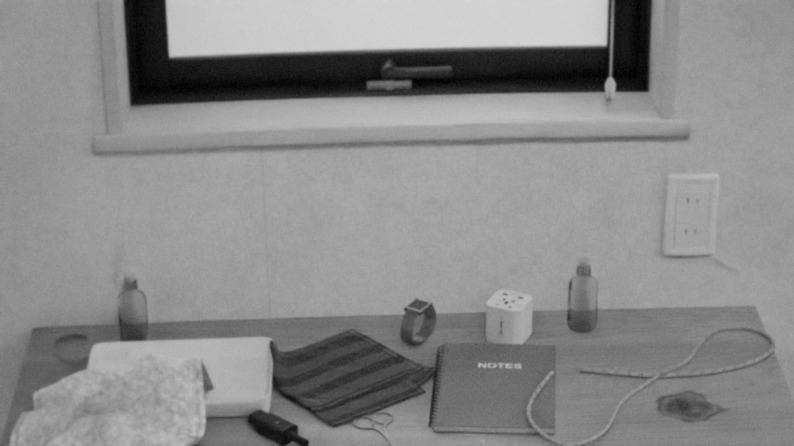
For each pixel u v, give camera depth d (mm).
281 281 2595
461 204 2553
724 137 2524
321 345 2543
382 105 2533
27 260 2551
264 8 2533
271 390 2453
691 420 2394
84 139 2465
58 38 2388
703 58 2463
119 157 2483
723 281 2639
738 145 2532
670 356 2532
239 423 2384
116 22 2393
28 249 2543
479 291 2623
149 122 2490
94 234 2539
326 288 2606
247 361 2511
